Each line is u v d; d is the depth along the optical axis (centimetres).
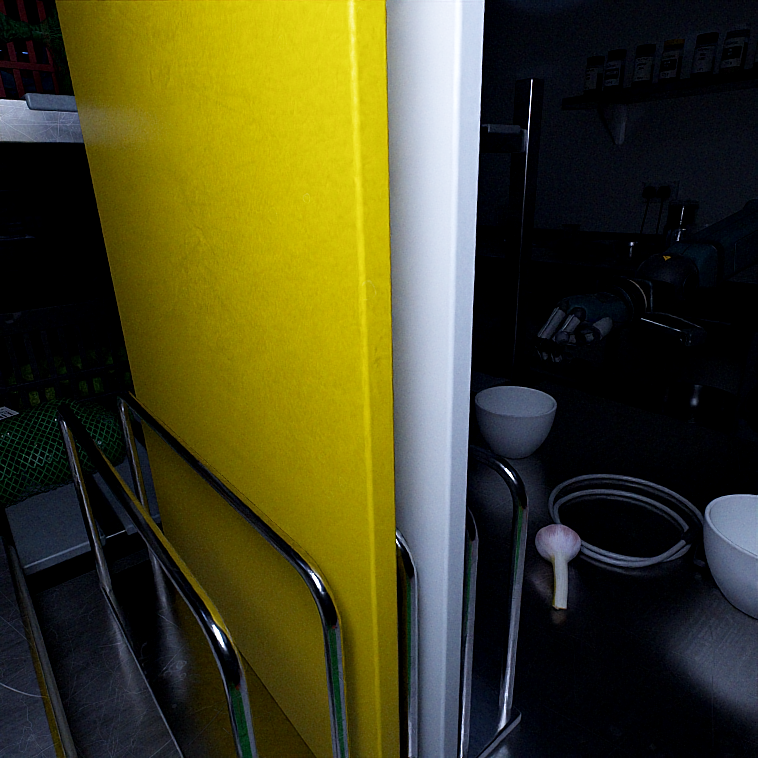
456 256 18.2
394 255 20.3
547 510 52.7
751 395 99.4
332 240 16.4
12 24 46.3
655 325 66.5
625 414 73.3
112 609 40.9
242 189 20.1
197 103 21.2
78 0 29.3
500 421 59.3
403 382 21.8
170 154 24.6
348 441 18.6
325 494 21.0
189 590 19.3
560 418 72.7
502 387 66.8
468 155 17.3
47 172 788.1
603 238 252.5
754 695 33.5
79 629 40.1
